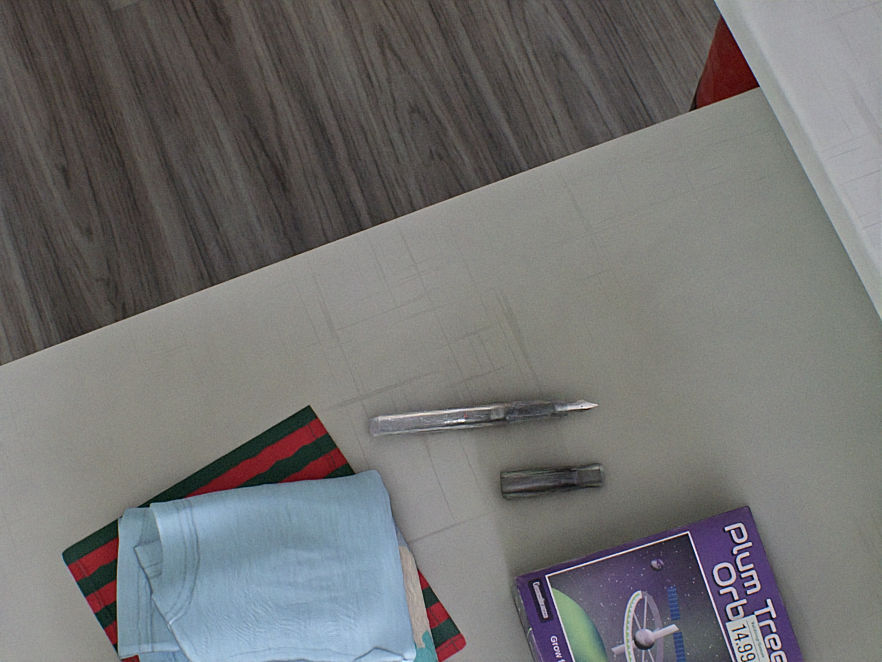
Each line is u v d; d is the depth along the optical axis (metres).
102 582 0.918
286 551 0.898
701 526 0.895
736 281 0.982
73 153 2.004
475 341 0.968
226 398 0.956
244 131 2.014
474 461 0.944
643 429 0.951
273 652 0.880
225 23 2.066
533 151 2.007
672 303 0.977
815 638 0.910
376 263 0.984
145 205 1.981
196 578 0.894
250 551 0.899
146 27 2.064
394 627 0.882
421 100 2.029
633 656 0.871
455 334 0.970
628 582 0.884
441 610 0.914
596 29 2.065
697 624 0.877
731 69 1.231
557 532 0.930
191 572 0.895
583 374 0.962
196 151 2.005
